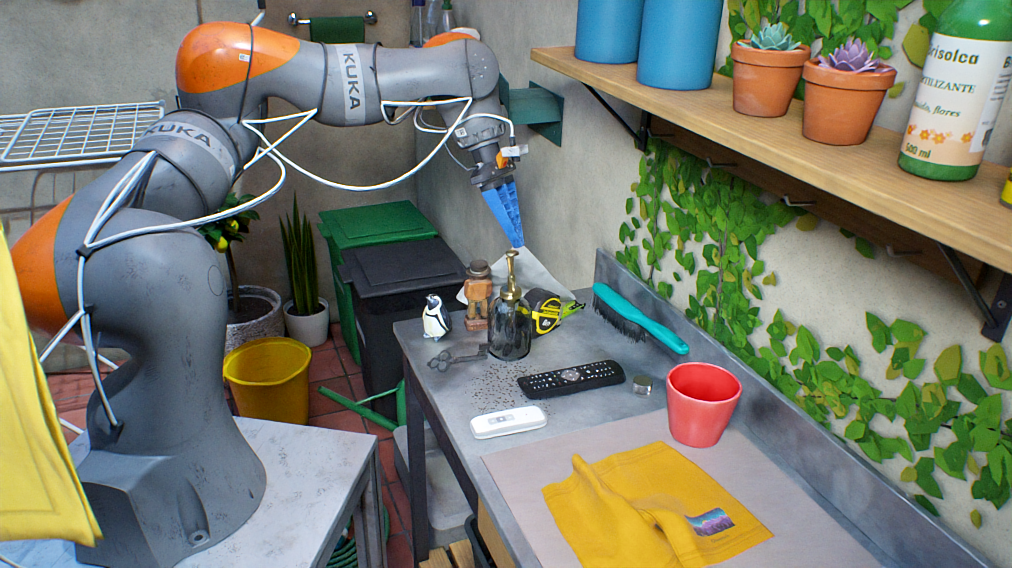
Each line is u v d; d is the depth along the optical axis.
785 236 1.011
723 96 0.945
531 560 0.889
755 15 0.989
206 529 0.980
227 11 2.315
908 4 0.782
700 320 1.221
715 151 1.097
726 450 1.076
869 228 0.858
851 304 0.922
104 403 0.854
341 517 1.056
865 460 0.934
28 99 2.213
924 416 0.841
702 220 1.170
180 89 1.111
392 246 2.403
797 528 0.943
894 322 0.859
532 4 1.630
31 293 0.802
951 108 0.632
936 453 0.836
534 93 1.602
